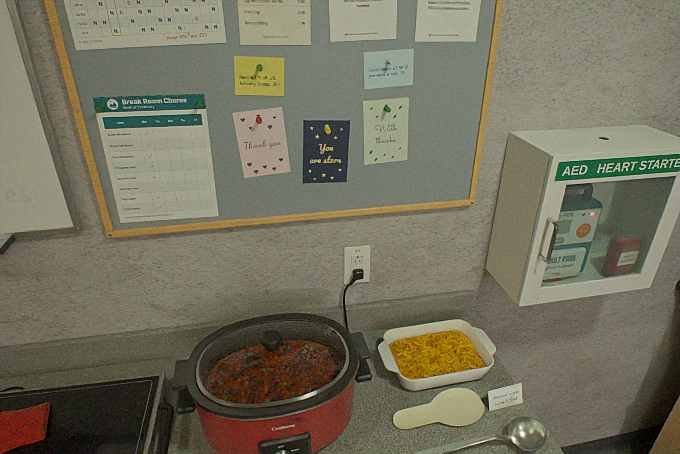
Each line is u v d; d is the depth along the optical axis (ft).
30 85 2.771
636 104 3.747
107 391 3.419
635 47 3.501
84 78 2.820
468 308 4.373
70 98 2.839
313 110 3.207
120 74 2.851
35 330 3.630
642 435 6.337
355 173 3.500
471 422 3.314
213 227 3.456
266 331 3.040
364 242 3.857
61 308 3.584
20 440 2.978
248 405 2.741
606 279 3.800
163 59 2.861
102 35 2.726
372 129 3.357
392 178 3.584
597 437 6.120
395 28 3.049
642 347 5.356
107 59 2.796
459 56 3.229
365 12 2.965
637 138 3.499
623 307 4.935
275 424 2.768
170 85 2.942
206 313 3.880
